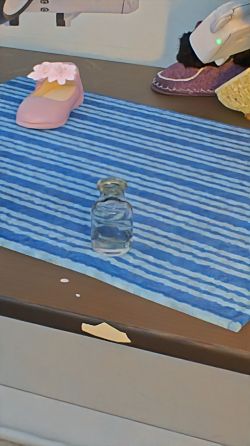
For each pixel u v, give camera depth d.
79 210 0.917
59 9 0.941
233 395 1.557
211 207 0.923
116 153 1.040
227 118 1.146
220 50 1.092
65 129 1.101
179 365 1.575
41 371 1.698
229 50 1.109
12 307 0.783
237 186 0.966
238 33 1.067
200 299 0.774
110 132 1.094
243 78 1.115
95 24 1.386
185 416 1.613
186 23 1.332
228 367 0.724
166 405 1.620
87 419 1.688
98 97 1.197
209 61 1.110
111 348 1.616
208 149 1.050
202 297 0.777
